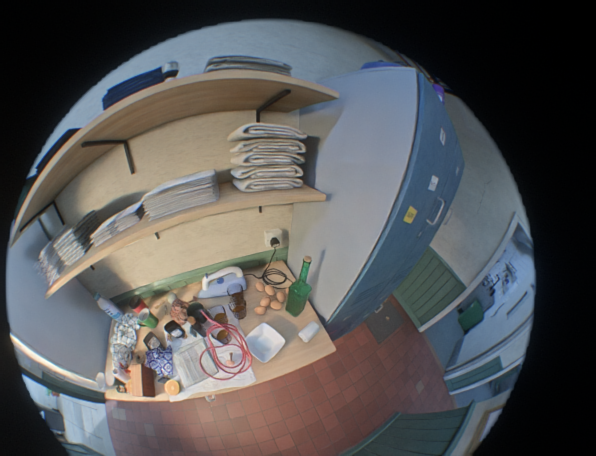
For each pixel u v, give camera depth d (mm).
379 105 96
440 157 108
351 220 359
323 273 584
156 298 738
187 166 384
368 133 174
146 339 547
